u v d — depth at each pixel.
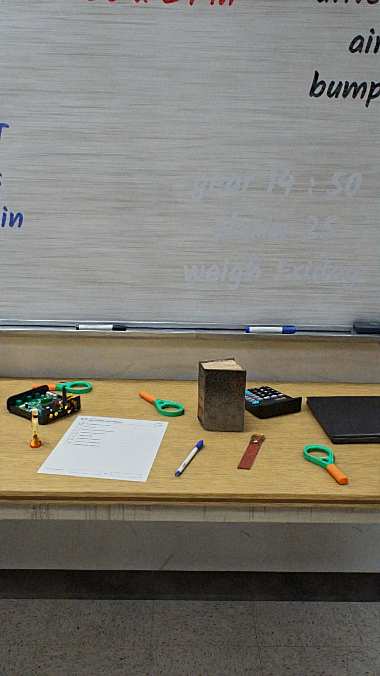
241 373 1.388
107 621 1.878
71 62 1.514
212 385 1.399
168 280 1.673
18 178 1.590
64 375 1.761
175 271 1.666
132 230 1.633
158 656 1.754
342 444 1.384
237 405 1.411
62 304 1.687
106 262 1.656
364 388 1.714
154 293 1.682
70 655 1.750
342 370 1.770
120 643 1.796
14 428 1.422
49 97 1.536
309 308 1.701
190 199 1.612
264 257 1.659
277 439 1.400
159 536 1.917
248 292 1.686
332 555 1.946
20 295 1.678
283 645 1.804
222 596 1.978
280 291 1.686
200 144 1.574
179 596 1.974
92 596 1.968
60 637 1.813
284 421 1.493
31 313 1.693
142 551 1.931
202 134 1.567
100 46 1.505
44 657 1.741
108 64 1.517
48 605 1.937
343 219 1.633
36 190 1.600
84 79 1.525
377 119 1.563
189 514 1.229
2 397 1.593
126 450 1.330
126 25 1.492
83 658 1.741
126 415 1.505
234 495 1.178
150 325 1.702
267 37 1.505
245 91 1.539
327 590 1.980
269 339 1.680
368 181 1.606
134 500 1.177
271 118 1.558
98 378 1.739
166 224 1.630
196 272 1.667
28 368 1.753
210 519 1.233
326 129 1.568
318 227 1.638
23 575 1.947
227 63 1.520
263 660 1.749
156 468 1.261
